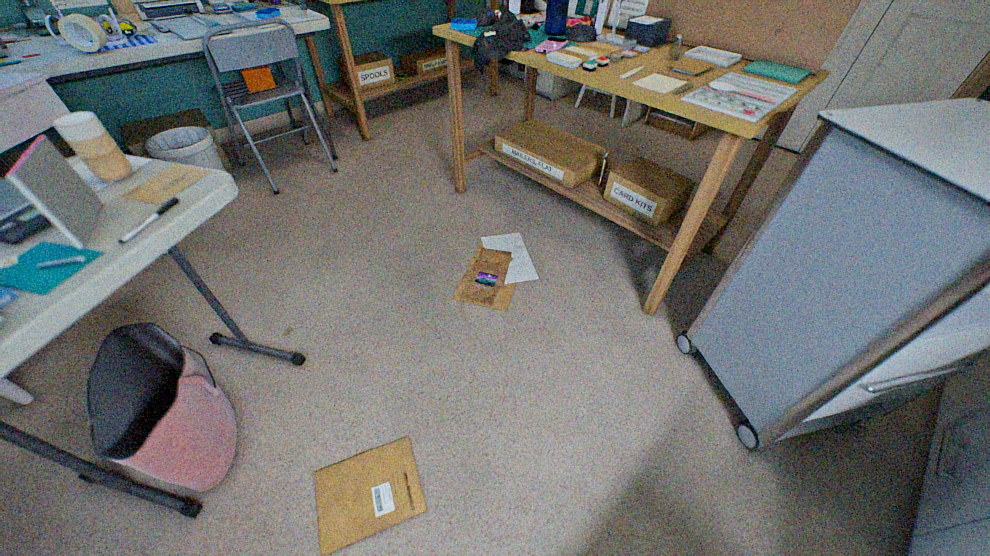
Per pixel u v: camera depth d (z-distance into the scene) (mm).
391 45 2954
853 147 765
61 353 1370
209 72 2282
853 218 784
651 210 1560
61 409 1224
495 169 2324
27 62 1371
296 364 1344
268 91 1960
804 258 898
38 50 1471
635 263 1748
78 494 1055
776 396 1030
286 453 1139
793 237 917
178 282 1624
